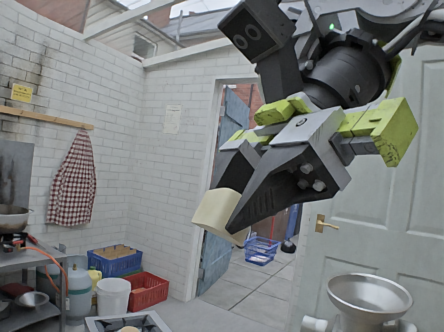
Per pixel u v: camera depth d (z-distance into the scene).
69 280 1.843
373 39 0.219
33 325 1.758
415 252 1.304
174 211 2.652
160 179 2.756
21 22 1.818
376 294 0.420
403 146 0.142
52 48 2.044
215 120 2.580
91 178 2.453
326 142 0.163
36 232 2.124
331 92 0.210
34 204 2.094
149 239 2.779
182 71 2.700
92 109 2.455
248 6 0.184
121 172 2.818
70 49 2.183
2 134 1.817
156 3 1.876
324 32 0.254
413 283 1.298
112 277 2.422
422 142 1.330
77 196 2.353
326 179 0.164
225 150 0.255
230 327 2.217
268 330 2.233
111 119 2.641
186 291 2.535
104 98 2.546
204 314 2.373
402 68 1.390
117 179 2.786
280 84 0.208
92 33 2.206
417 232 1.315
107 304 2.012
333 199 1.559
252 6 0.185
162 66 2.826
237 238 0.185
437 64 1.301
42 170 2.128
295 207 5.782
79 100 2.334
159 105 2.815
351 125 0.162
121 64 2.656
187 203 2.586
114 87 2.624
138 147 2.921
